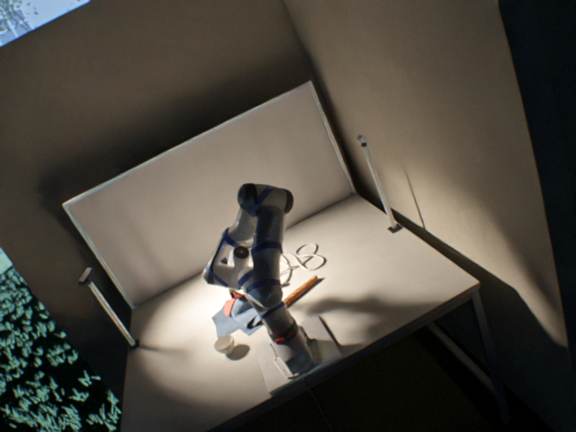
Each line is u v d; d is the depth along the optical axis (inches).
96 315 117.97
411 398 100.46
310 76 113.50
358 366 115.56
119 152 107.36
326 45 95.04
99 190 102.42
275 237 65.94
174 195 106.83
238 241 73.41
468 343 102.37
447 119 64.81
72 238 110.48
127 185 103.62
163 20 101.04
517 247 63.46
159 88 105.34
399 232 92.91
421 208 90.70
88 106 102.48
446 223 82.81
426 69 63.33
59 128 102.23
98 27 97.99
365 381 110.32
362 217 104.81
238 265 75.70
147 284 111.93
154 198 105.99
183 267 113.08
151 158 102.52
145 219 107.03
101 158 106.69
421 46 61.49
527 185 54.46
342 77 95.83
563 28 46.77
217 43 105.57
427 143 74.48
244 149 107.54
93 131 104.40
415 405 98.41
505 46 46.16
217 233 112.47
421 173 82.55
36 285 111.55
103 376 123.73
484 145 59.17
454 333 108.54
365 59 80.65
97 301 116.91
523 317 71.42
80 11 96.02
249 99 111.44
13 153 101.15
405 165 87.71
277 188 69.69
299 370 68.88
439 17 54.30
